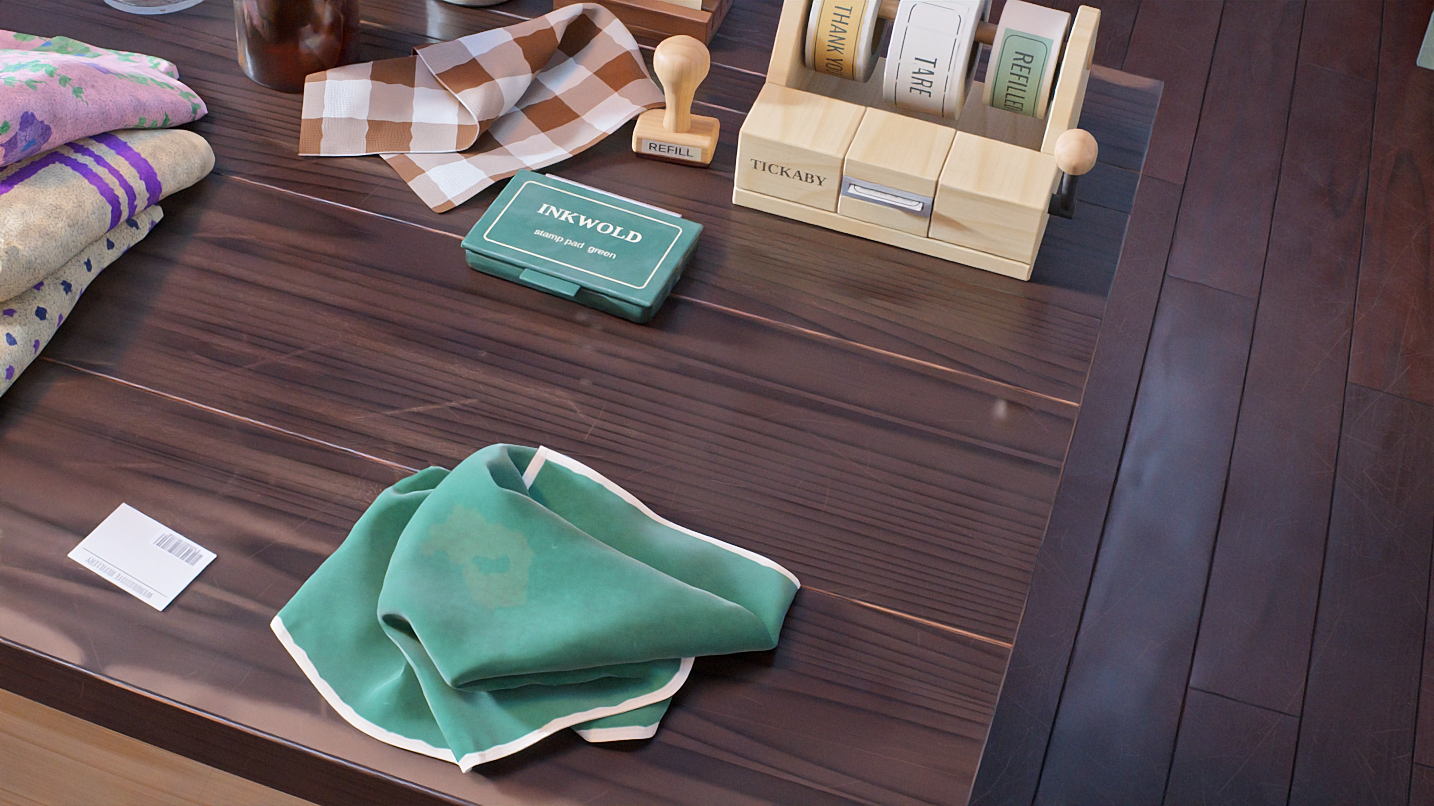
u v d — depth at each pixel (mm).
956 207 1072
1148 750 2007
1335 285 2560
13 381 973
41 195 998
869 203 1089
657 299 1041
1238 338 2471
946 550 946
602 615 861
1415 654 2117
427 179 1113
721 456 981
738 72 1212
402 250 1074
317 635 877
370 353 1016
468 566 877
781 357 1034
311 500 942
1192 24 2983
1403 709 2061
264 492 944
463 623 855
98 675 859
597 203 1085
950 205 1072
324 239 1077
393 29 1224
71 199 1003
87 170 1029
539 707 853
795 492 967
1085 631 2116
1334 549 2223
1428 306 2545
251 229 1079
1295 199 2687
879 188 1080
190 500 936
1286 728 2036
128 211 1036
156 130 1101
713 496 962
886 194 1081
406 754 843
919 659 898
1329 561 2209
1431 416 2393
